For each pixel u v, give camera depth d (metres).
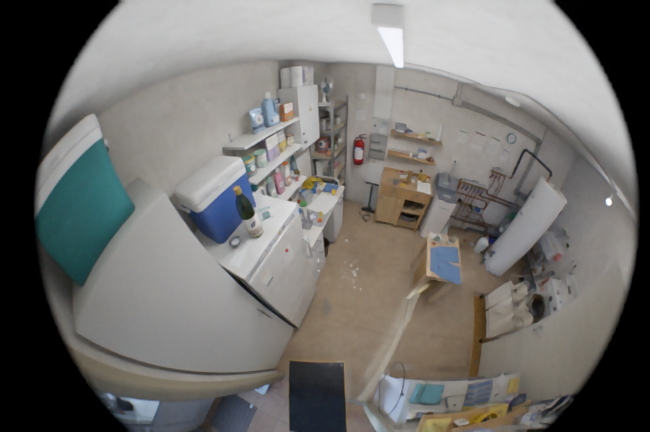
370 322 1.827
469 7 0.085
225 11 0.133
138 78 0.185
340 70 1.889
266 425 0.769
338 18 0.291
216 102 0.799
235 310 0.715
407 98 1.879
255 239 0.847
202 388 0.320
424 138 2.036
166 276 0.351
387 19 0.207
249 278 0.722
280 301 1.093
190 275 0.452
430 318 1.781
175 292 0.382
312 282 1.756
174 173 0.690
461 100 1.546
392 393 0.849
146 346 0.205
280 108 1.218
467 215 2.667
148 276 0.283
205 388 0.336
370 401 1.091
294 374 0.958
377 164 2.666
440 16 0.167
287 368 1.386
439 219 2.380
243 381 0.652
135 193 0.351
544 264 1.523
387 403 0.798
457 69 0.729
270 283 0.924
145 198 0.322
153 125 0.466
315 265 1.934
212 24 0.164
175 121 0.588
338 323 1.829
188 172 0.785
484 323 1.545
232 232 0.865
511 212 2.182
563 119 0.274
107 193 0.173
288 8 0.201
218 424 0.575
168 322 0.330
